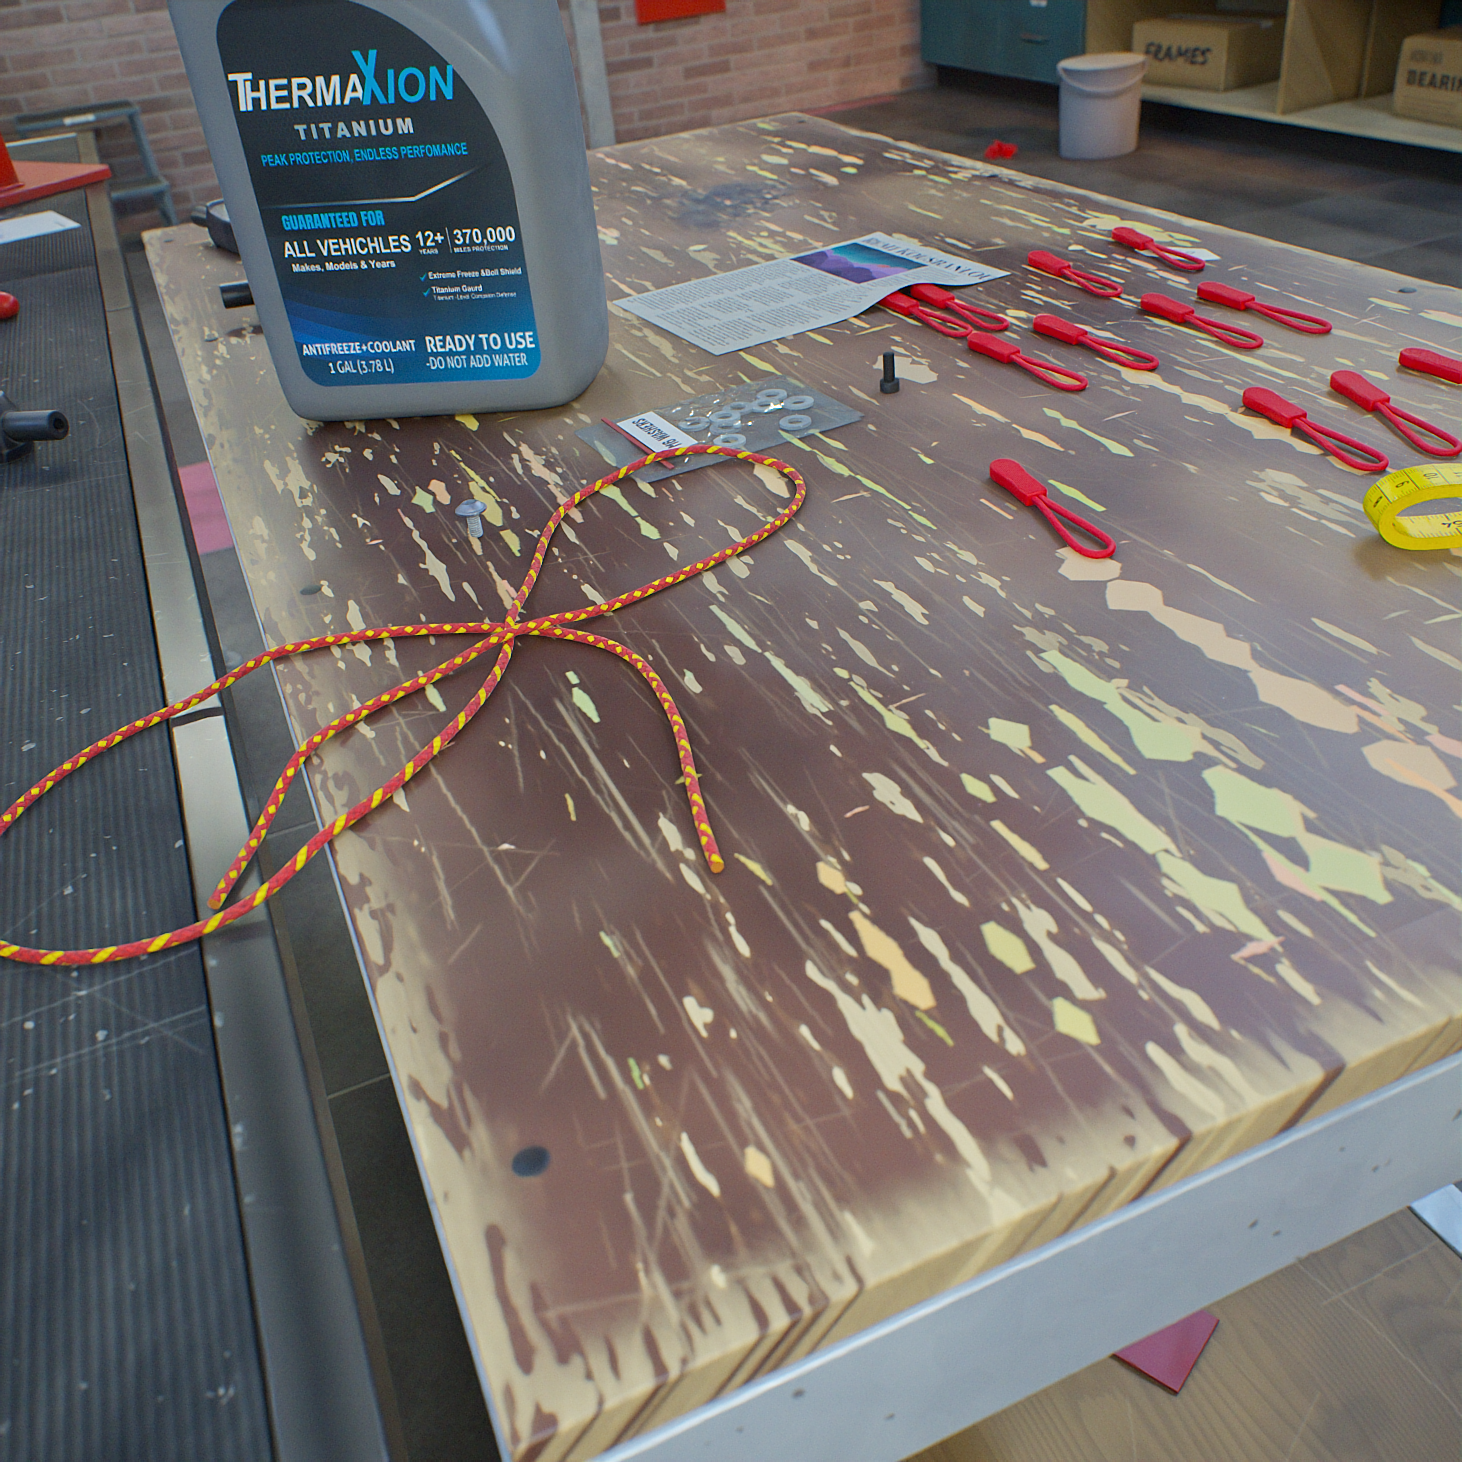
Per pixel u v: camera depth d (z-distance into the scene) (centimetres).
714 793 42.8
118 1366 29.4
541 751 45.8
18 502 72.7
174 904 42.5
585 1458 26.9
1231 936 35.3
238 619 234.2
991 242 92.2
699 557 56.8
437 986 36.7
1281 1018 32.8
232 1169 33.9
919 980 35.0
